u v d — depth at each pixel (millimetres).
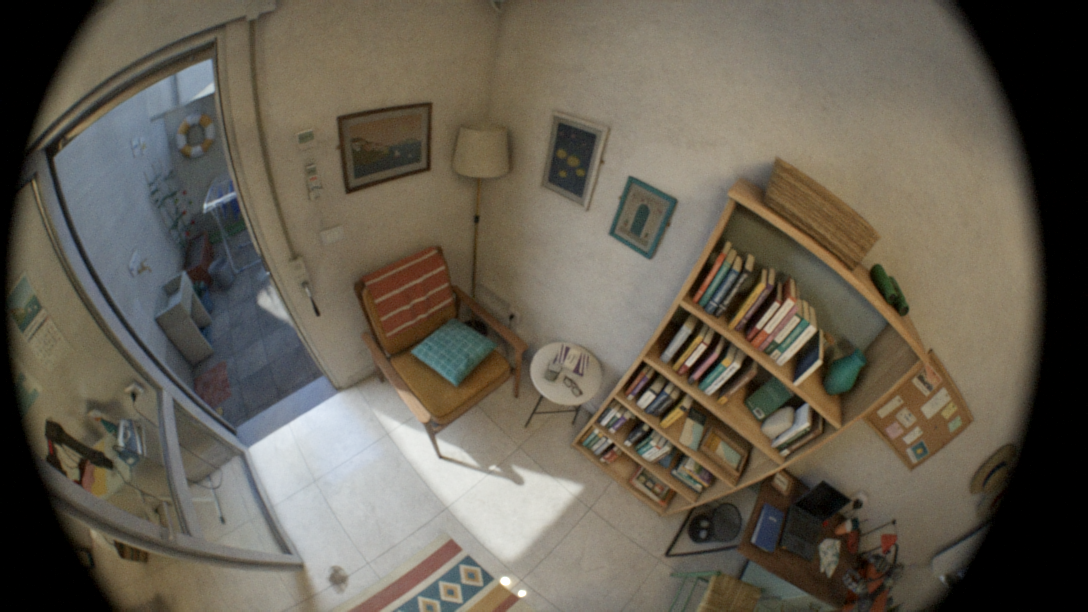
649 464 1342
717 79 693
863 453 632
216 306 1980
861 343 610
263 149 736
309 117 829
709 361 897
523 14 1012
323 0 547
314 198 1023
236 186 825
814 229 508
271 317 2078
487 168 1346
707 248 737
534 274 1793
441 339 1626
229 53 424
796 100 538
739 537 1269
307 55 662
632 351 1501
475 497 1469
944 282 280
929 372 352
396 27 829
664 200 1047
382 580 980
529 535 1337
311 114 828
